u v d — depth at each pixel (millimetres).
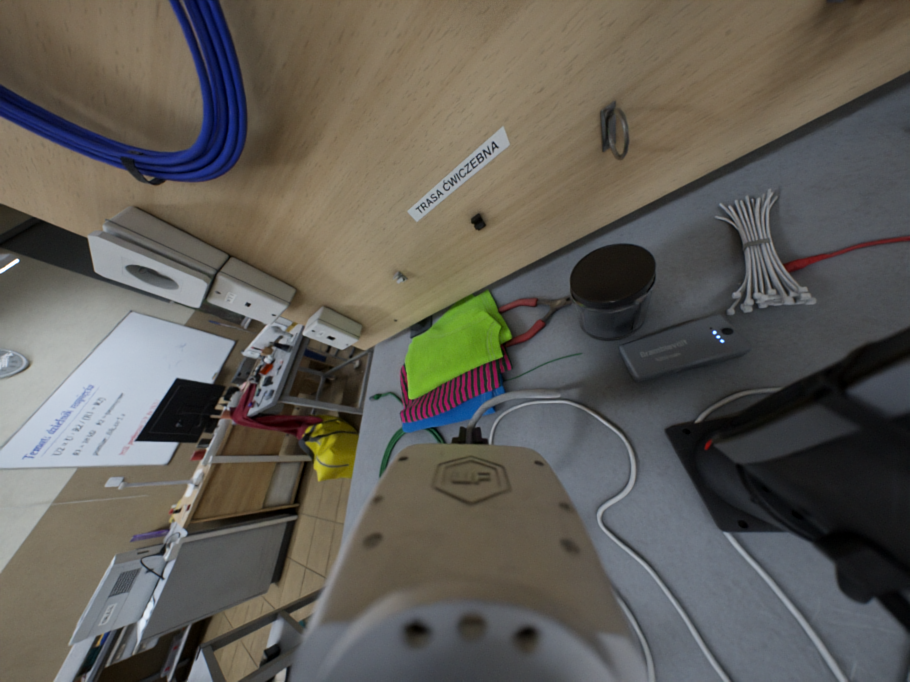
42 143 164
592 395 239
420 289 353
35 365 1855
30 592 1576
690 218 246
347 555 61
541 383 279
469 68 149
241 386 2065
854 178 178
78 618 1688
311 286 330
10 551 1563
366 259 293
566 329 287
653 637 151
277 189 209
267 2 121
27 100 135
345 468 1457
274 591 1656
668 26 136
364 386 1742
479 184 219
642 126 182
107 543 1890
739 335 172
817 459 66
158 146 173
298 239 259
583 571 58
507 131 182
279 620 1013
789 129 185
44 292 1987
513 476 102
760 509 104
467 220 253
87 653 1673
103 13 118
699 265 224
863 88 163
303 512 1842
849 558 62
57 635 1605
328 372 2303
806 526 91
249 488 1696
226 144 155
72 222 219
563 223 262
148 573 1328
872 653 107
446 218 249
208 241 252
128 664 1793
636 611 160
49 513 1722
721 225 225
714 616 140
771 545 137
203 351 2815
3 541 1554
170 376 2509
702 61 149
